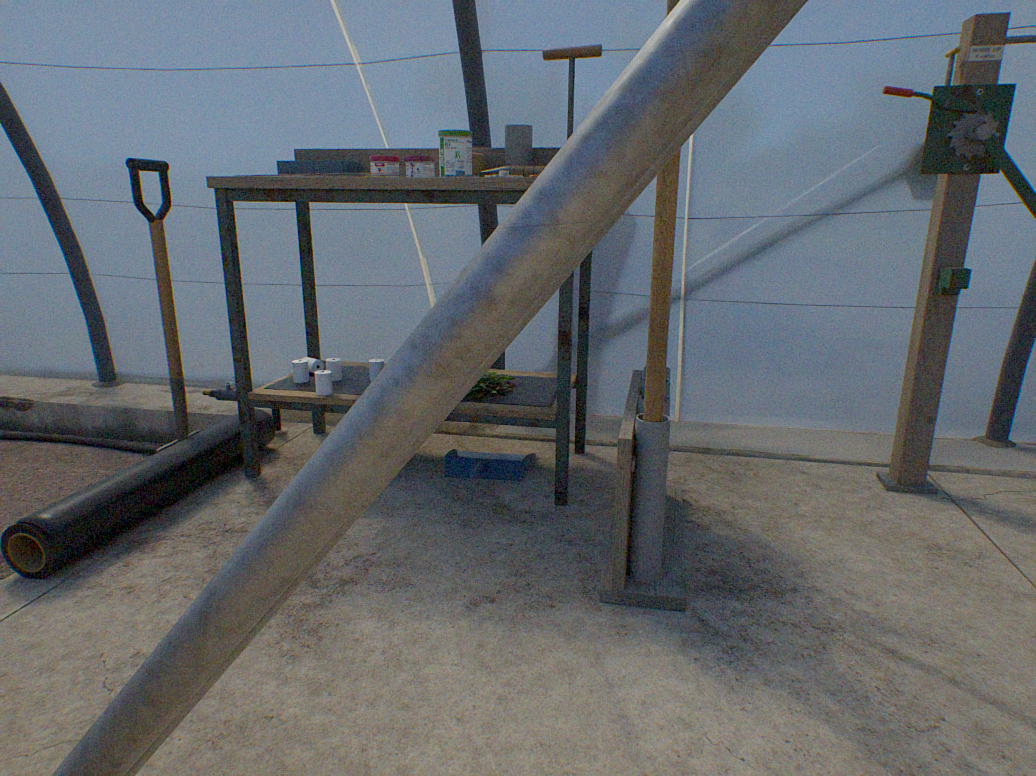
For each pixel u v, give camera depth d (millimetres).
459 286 184
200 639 223
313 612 1277
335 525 211
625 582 1328
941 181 1668
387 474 282
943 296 1703
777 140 1914
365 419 196
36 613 1271
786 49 1769
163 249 1911
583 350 2001
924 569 1446
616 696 1067
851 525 1639
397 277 2385
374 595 1333
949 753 966
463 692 1073
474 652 1167
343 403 1776
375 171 1768
